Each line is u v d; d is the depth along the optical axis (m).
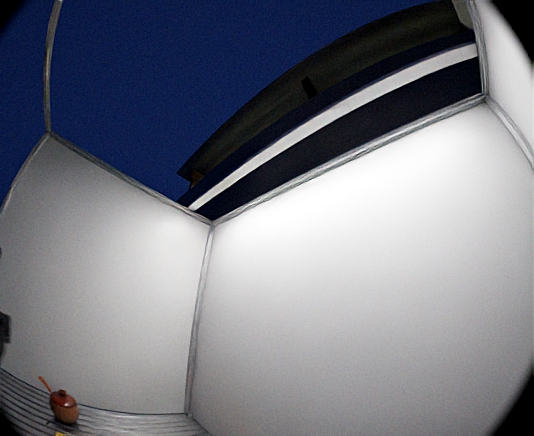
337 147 0.649
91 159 0.517
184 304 0.685
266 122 1.492
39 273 0.305
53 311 0.309
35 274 0.292
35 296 0.271
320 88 1.160
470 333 0.128
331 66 0.993
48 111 0.304
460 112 0.229
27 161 0.297
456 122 0.240
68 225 0.428
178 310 0.658
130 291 0.546
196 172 2.011
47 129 0.357
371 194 0.389
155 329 0.564
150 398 0.431
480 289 0.142
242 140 1.684
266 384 0.372
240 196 1.002
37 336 0.227
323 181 0.516
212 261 0.787
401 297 0.261
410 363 0.192
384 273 0.306
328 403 0.255
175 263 0.713
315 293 0.402
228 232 0.783
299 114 0.928
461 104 0.214
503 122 0.115
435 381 0.138
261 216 0.663
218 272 0.721
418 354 0.189
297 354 0.362
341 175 0.476
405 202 0.318
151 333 0.548
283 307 0.448
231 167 1.246
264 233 0.616
